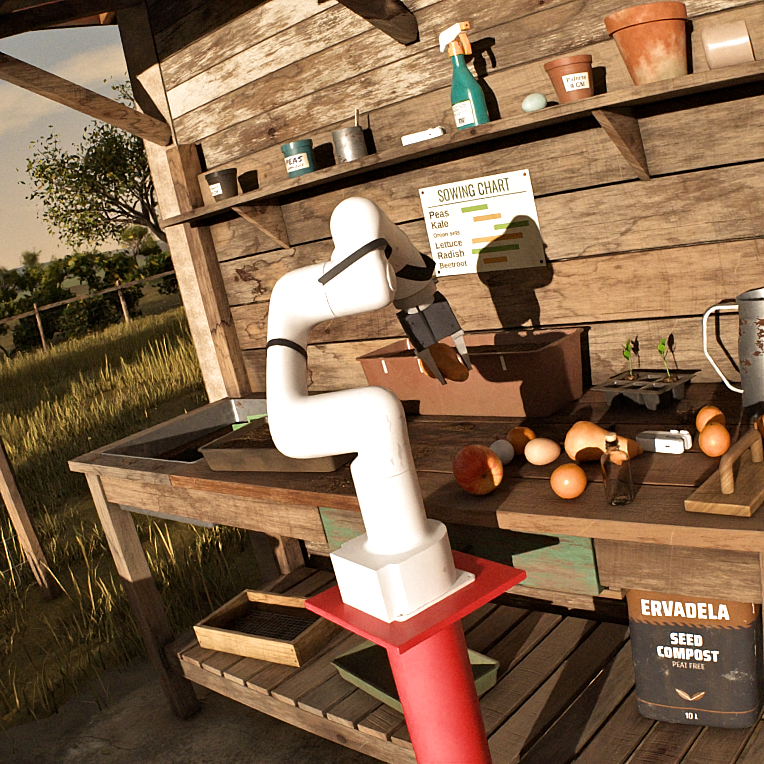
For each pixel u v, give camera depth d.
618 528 1.053
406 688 1.071
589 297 1.668
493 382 1.635
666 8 1.236
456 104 1.622
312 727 1.843
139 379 10.277
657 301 1.566
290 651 2.007
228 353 2.487
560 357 1.592
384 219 1.126
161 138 2.483
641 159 1.471
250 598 2.371
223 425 2.482
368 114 1.905
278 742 2.113
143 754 2.156
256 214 2.143
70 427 8.102
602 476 1.218
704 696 1.385
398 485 1.014
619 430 1.406
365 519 1.043
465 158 1.764
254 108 2.226
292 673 1.992
